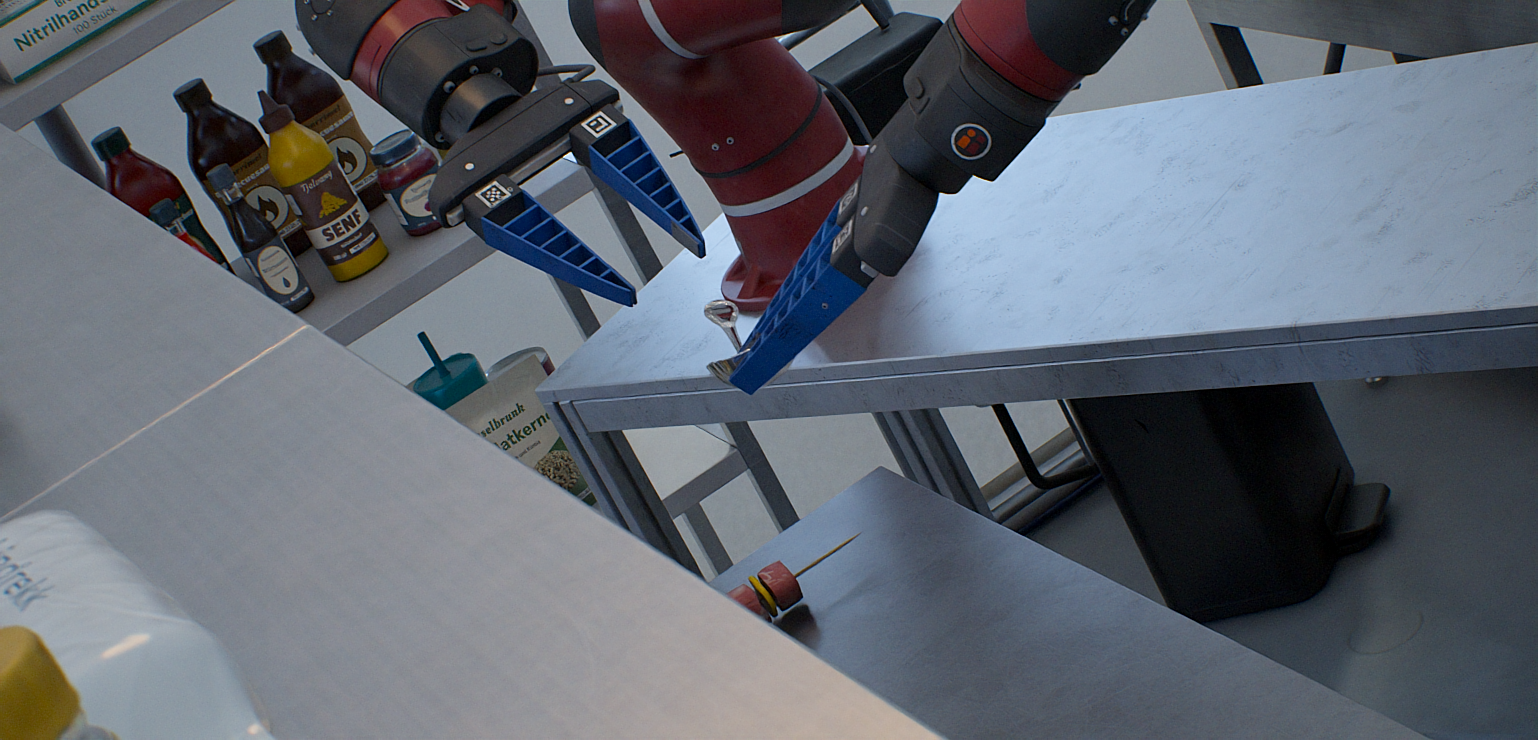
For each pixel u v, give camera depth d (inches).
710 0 104.34
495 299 159.86
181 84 151.21
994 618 88.31
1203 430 148.11
